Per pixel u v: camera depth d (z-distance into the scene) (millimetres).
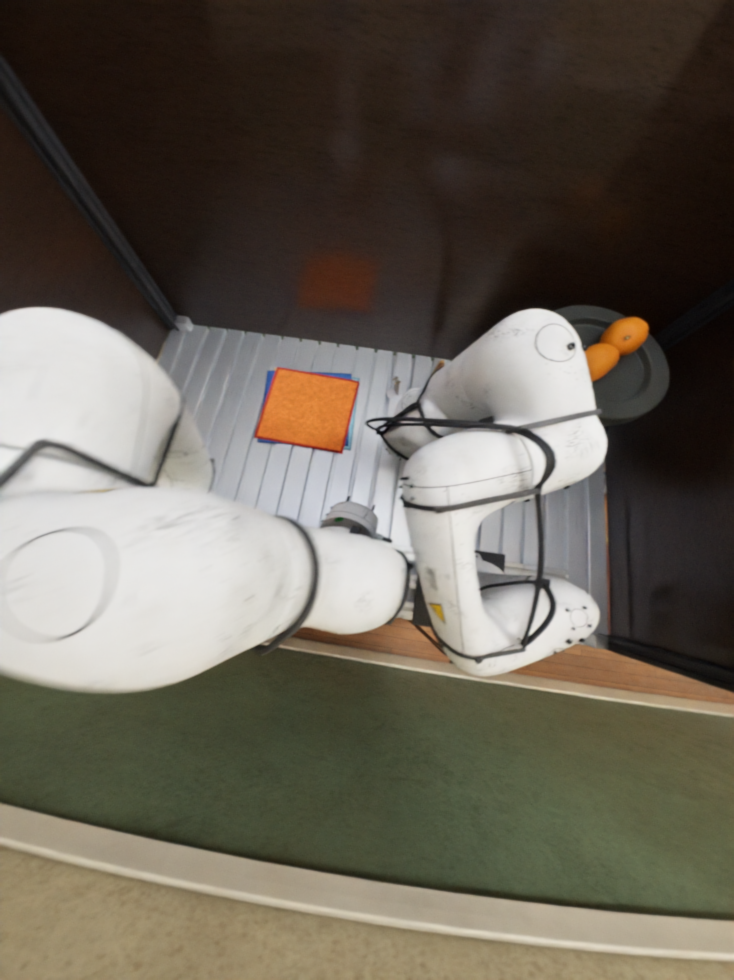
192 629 75
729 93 256
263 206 431
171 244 509
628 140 304
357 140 343
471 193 379
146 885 308
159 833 369
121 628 68
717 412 441
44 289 422
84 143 374
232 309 643
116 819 376
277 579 109
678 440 495
